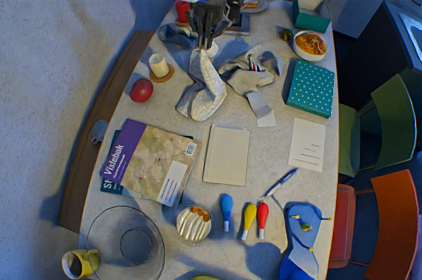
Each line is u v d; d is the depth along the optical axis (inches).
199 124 24.36
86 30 26.51
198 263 20.51
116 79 37.42
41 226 25.23
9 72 14.88
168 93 25.13
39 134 23.26
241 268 20.75
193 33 26.40
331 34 30.92
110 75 37.60
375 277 24.05
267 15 30.68
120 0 31.59
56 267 28.47
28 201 22.25
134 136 22.94
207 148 23.68
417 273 43.15
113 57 37.61
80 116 32.72
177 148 23.01
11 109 16.87
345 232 32.72
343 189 35.17
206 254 20.83
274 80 26.86
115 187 21.45
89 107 34.81
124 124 23.21
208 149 23.45
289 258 20.72
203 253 20.83
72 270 16.70
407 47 27.13
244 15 29.38
